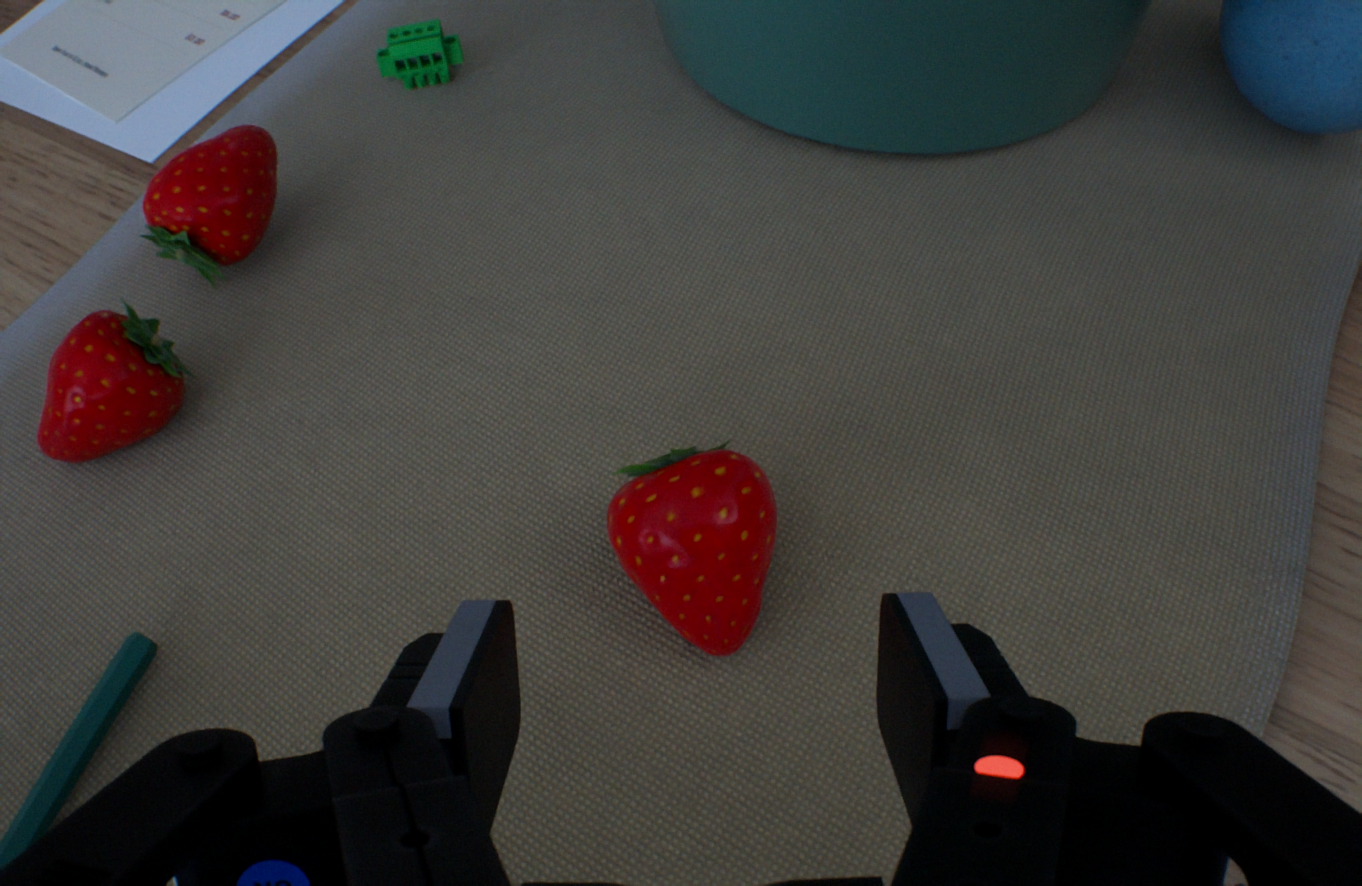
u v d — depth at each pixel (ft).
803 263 0.908
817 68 0.886
